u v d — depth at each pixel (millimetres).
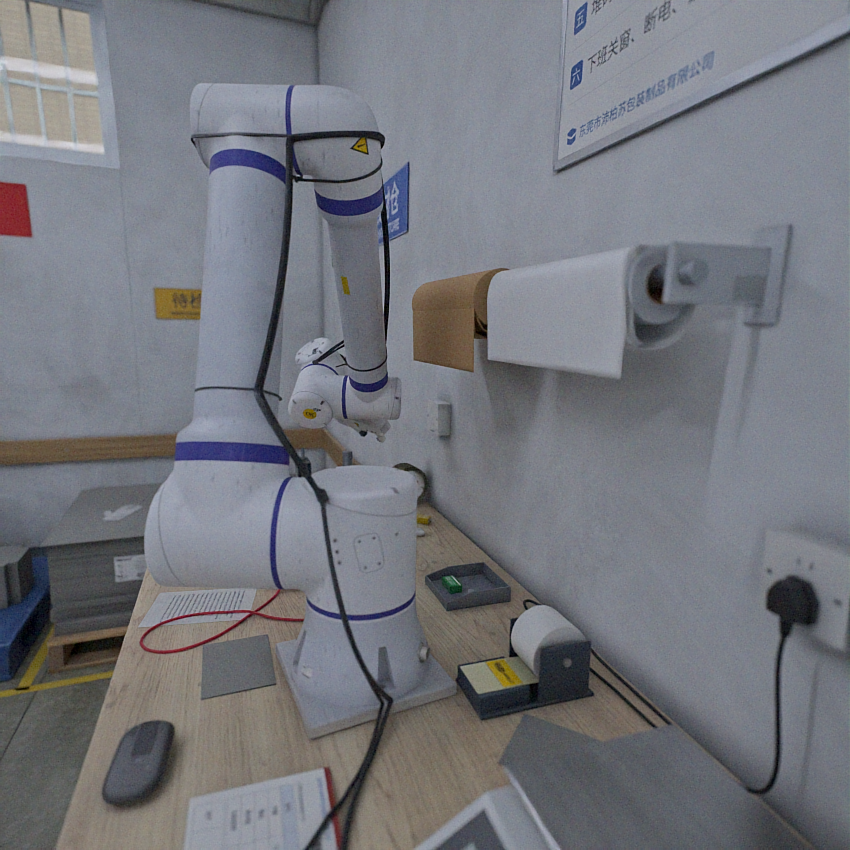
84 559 2284
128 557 2333
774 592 565
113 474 3145
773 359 622
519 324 817
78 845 584
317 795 633
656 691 817
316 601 777
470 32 1305
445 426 1511
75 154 2886
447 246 1485
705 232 701
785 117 603
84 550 2279
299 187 3196
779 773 643
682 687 769
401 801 634
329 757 694
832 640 541
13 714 2043
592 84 886
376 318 1112
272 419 703
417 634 822
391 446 2078
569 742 724
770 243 616
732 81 651
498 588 1073
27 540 3070
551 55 1002
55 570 2258
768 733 652
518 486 1173
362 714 748
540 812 497
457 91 1386
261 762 686
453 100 1411
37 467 3025
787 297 605
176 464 787
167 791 646
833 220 560
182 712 771
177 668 866
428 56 1560
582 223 932
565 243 979
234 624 981
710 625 719
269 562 748
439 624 999
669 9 737
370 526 737
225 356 795
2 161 2763
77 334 2976
